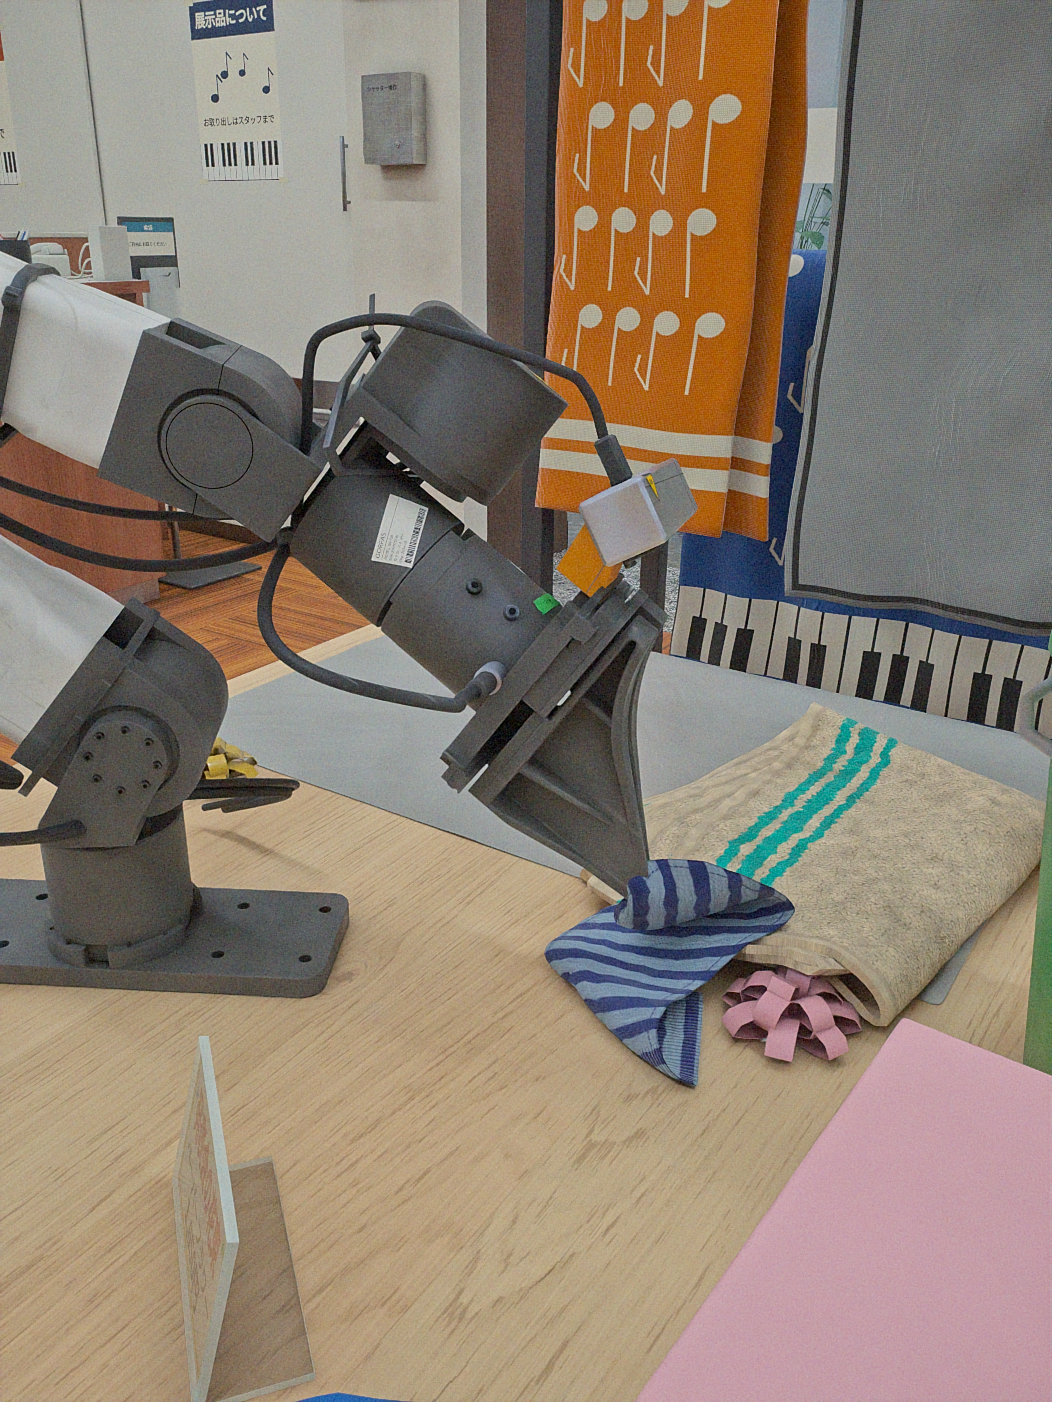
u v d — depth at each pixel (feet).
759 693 2.730
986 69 2.604
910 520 3.017
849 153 2.842
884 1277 0.753
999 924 1.847
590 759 1.545
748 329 3.106
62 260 10.191
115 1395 1.091
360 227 10.974
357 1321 1.167
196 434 1.376
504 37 10.284
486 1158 1.373
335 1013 1.624
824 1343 0.708
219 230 12.219
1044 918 1.345
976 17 2.575
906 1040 0.974
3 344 1.352
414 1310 1.179
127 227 10.780
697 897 1.607
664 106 3.024
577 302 3.356
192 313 12.824
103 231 9.701
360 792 2.254
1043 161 2.599
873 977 1.567
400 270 10.866
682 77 2.965
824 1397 0.675
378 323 1.396
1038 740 1.239
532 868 1.997
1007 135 2.609
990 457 2.845
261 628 1.404
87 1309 1.177
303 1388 1.099
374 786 2.278
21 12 12.782
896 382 2.933
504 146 10.618
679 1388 0.679
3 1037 1.569
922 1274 0.755
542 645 1.420
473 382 1.421
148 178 12.572
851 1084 1.497
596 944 1.713
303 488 1.412
